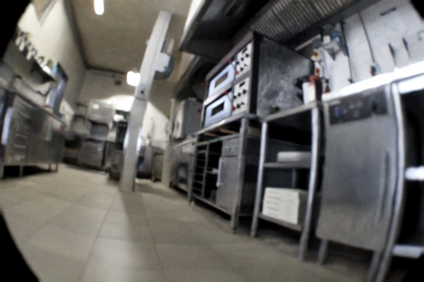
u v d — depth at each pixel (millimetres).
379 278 478
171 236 1196
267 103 1693
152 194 2874
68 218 976
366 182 699
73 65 4089
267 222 1905
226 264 872
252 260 940
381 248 532
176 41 4141
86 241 771
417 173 484
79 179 2657
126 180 2653
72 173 3092
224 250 1070
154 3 2917
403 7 898
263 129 1504
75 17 2973
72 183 2168
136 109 2821
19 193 971
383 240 538
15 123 1228
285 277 730
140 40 4100
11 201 756
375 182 656
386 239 535
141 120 2836
